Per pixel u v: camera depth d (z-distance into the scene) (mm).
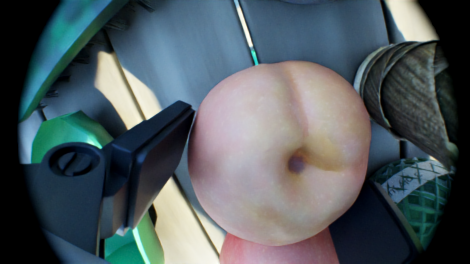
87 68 118
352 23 104
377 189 72
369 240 63
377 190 71
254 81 60
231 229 63
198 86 120
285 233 56
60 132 116
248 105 55
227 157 54
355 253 66
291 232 56
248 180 53
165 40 112
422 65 63
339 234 79
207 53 114
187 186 146
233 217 56
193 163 65
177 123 59
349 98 57
